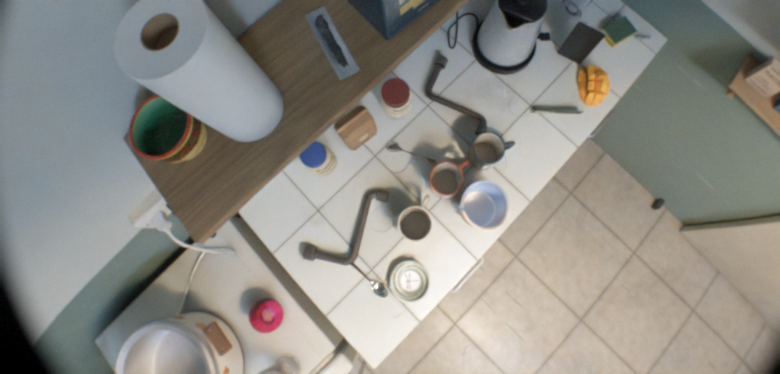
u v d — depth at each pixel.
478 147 0.995
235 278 0.911
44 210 0.514
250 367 0.850
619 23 1.071
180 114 0.540
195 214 0.516
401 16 0.556
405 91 0.935
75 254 0.644
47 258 0.583
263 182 0.531
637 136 1.546
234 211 0.525
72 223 0.586
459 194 0.966
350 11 0.607
